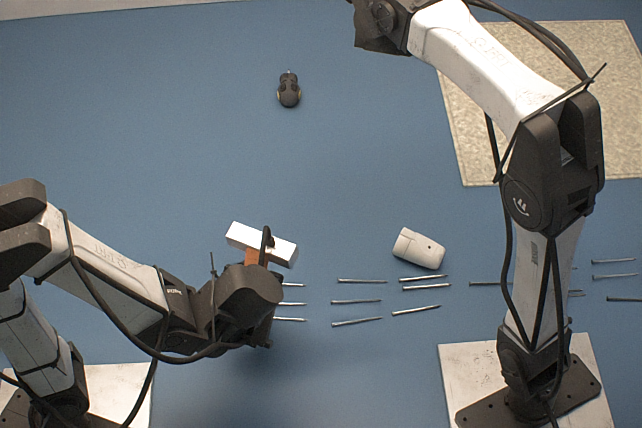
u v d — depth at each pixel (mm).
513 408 1118
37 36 1739
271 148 1497
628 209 1387
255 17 1757
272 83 1614
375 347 1224
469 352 1204
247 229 1110
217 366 1208
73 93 1611
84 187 1445
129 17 1771
